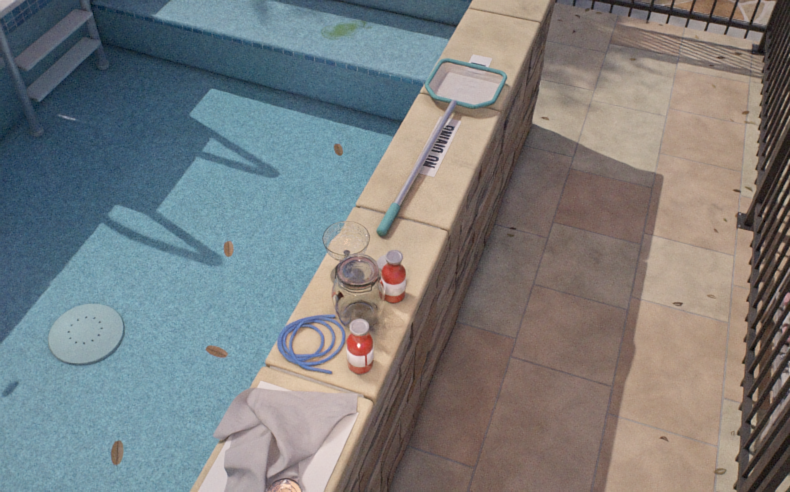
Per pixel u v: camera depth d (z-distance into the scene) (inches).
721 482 108.65
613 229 142.17
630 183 150.81
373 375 76.78
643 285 133.09
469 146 101.03
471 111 106.11
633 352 123.55
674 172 153.20
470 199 109.26
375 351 78.74
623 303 130.33
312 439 71.40
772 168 133.58
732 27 190.22
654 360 122.56
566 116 164.87
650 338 125.48
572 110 166.33
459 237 109.55
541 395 117.84
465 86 109.69
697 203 147.25
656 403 117.22
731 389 119.09
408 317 81.88
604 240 140.23
